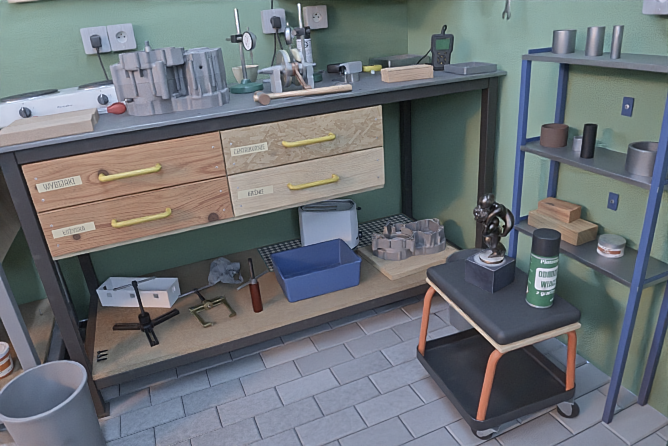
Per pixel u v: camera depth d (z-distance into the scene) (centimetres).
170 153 133.5
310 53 193.2
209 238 216.0
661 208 122.4
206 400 157.2
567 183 150.4
